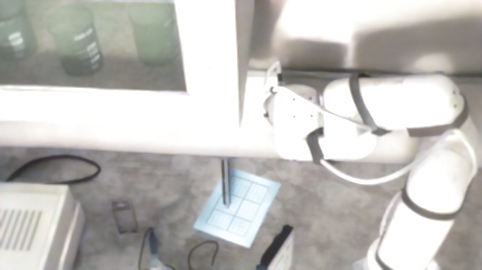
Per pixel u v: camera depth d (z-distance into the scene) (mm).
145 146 1533
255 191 1461
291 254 1296
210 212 1429
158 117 983
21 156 1553
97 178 1503
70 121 1007
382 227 1116
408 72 1280
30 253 1212
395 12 1169
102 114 988
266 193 1457
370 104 934
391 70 1280
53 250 1238
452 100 890
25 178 1510
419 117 900
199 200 1454
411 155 1478
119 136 1512
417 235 936
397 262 1010
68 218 1316
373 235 1382
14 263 1199
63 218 1286
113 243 1390
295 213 1424
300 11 1185
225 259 1356
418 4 1151
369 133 939
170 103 956
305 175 1490
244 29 967
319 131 1042
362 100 938
